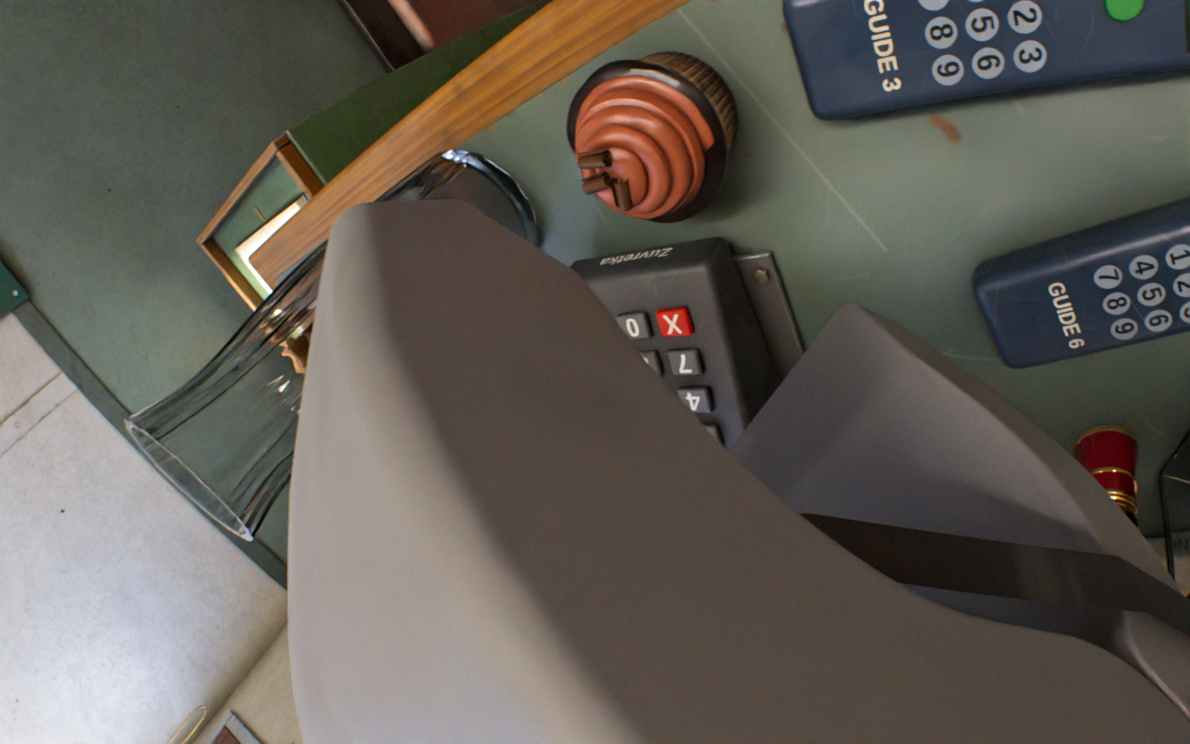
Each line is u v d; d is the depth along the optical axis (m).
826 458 0.109
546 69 0.269
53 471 0.797
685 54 0.235
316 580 0.059
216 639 0.934
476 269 0.063
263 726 0.811
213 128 1.048
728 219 0.277
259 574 1.008
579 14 0.244
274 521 1.044
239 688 0.933
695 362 0.281
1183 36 0.137
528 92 0.281
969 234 0.229
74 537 0.804
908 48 0.179
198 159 1.023
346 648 0.051
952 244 0.235
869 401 0.102
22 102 0.803
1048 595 0.056
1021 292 0.212
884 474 0.098
